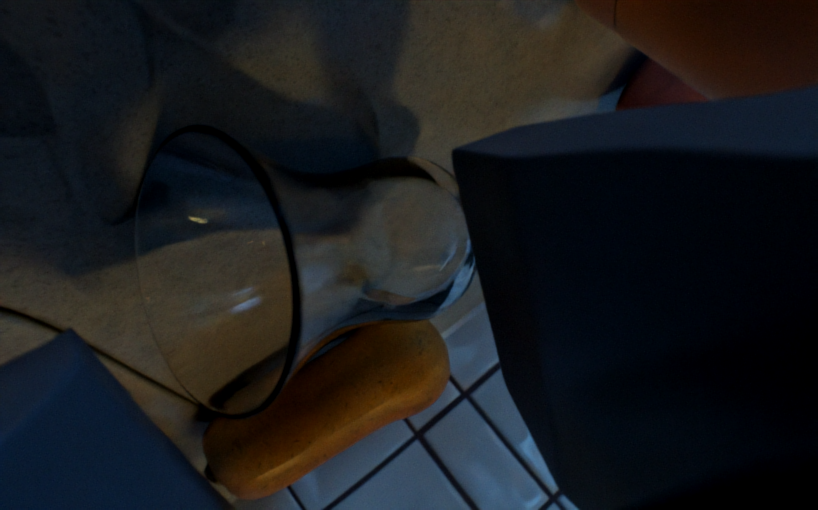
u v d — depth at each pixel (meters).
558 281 0.052
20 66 0.066
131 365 0.138
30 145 0.073
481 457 0.372
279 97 0.102
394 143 0.145
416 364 0.221
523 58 0.159
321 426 0.201
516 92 0.174
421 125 0.148
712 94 0.123
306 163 0.125
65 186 0.082
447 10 0.117
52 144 0.075
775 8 0.098
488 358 0.415
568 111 0.223
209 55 0.084
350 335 0.254
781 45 0.099
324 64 0.104
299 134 0.115
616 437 0.059
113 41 0.070
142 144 0.087
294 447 0.196
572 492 0.080
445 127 0.159
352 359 0.218
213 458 0.188
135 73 0.076
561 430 0.071
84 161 0.081
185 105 0.088
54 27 0.065
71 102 0.072
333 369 0.214
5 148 0.072
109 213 0.093
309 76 0.104
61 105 0.072
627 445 0.058
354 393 0.209
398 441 0.377
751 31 0.101
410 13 0.109
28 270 0.090
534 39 0.155
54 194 0.082
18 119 0.070
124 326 0.123
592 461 0.068
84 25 0.066
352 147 0.133
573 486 0.078
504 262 0.065
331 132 0.122
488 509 0.352
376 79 0.119
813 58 0.098
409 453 0.372
